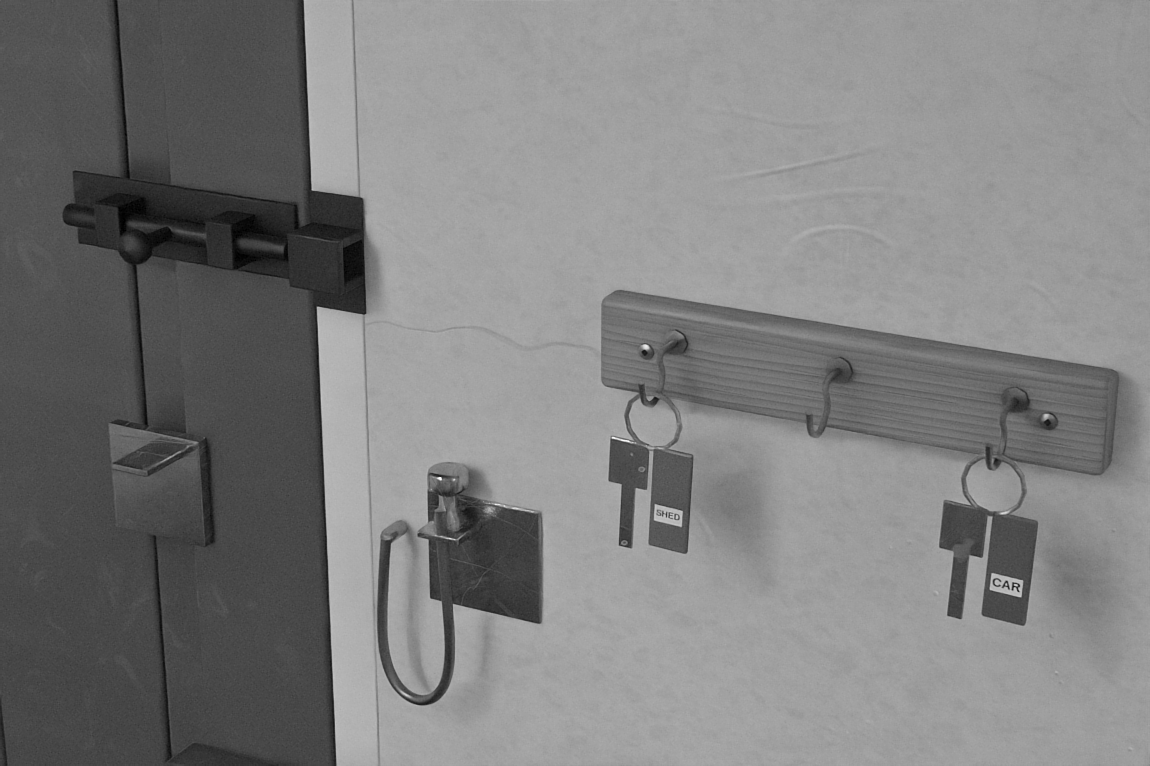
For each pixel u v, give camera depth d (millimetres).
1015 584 971
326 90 1105
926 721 1062
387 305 1128
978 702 1047
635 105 1029
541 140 1057
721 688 1109
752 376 1025
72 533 1308
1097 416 956
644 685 1130
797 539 1063
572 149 1051
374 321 1134
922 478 1023
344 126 1106
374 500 1171
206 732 1286
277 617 1232
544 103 1050
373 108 1094
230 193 1155
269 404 1188
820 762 1097
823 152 994
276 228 1145
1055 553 1005
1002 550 969
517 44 1047
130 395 1254
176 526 1234
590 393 1090
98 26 1183
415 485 1156
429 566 1165
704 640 1105
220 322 1185
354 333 1144
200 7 1127
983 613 982
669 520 1041
